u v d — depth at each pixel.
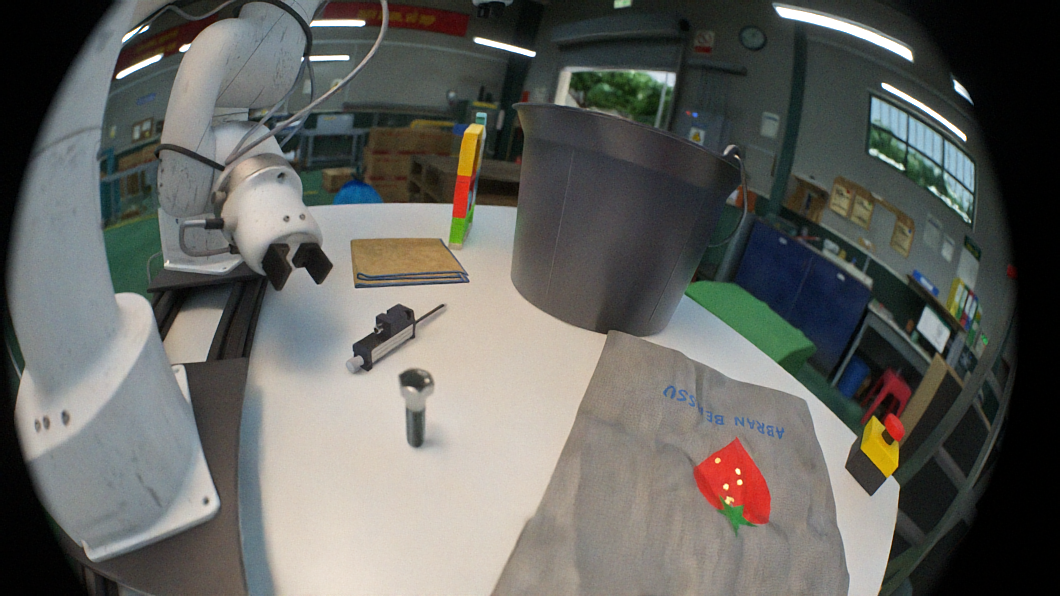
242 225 0.172
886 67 0.816
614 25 3.619
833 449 0.253
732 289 1.002
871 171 1.578
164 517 0.073
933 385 0.524
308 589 0.109
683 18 2.778
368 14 4.511
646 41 3.553
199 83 0.116
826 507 0.176
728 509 0.188
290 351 0.263
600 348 0.365
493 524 0.176
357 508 0.164
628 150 0.276
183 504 0.087
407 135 2.685
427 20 5.145
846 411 1.602
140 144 3.087
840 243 2.110
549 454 0.232
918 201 1.119
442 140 2.859
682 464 0.219
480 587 0.139
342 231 0.533
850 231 1.978
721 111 3.014
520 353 0.332
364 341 0.271
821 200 2.213
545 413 0.268
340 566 0.129
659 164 0.276
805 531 0.157
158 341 0.100
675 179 0.284
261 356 0.247
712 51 2.791
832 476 0.216
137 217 2.383
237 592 0.070
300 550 0.128
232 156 0.170
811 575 0.115
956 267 0.772
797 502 0.184
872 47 0.838
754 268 2.568
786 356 0.683
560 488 0.196
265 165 0.185
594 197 0.316
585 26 4.112
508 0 0.328
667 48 3.303
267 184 0.190
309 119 5.324
